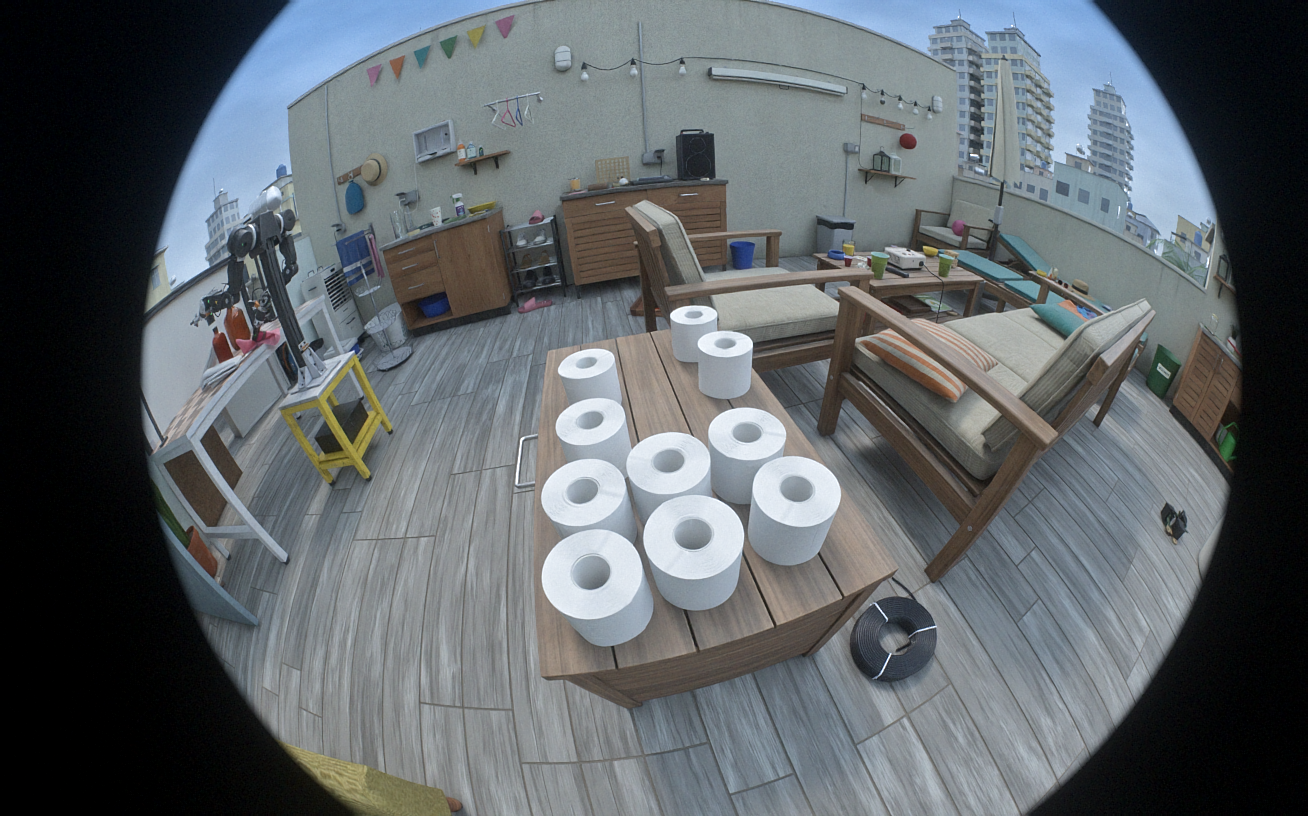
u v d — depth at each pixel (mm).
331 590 683
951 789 261
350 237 1917
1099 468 917
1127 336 421
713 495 549
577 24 1801
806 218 3253
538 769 427
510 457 1308
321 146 1492
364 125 1614
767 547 431
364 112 1547
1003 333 1176
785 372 1724
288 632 457
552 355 941
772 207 3113
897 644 662
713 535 383
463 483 1184
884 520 999
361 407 1239
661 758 488
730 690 634
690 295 1066
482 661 650
